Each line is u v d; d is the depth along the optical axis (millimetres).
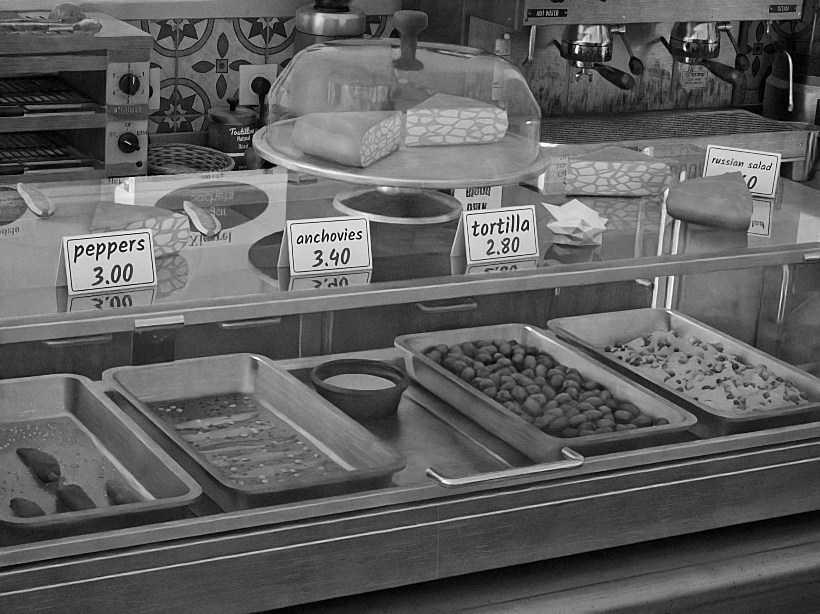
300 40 3788
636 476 1755
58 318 1437
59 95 3667
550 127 3868
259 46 3950
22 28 3397
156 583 1538
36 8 3695
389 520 1633
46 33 3451
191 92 3906
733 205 1784
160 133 3877
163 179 3641
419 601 1663
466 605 1662
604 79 4017
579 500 1730
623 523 1765
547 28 3910
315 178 1916
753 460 1822
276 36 3962
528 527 1710
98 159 3549
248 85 3952
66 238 1473
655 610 1730
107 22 3603
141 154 3557
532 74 3925
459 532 1674
